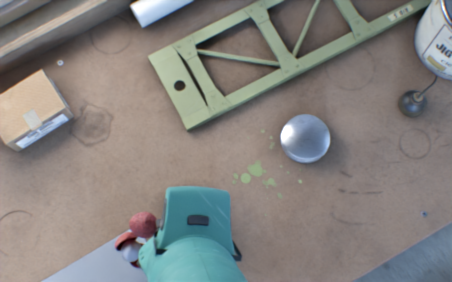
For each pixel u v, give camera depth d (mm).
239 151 1061
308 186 1042
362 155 1052
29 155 1072
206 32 1101
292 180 1045
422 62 1088
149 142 1071
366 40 1104
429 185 1035
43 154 1072
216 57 1106
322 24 1115
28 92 1042
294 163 1052
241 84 1092
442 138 1054
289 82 1089
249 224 1029
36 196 1053
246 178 1048
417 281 1847
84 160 1067
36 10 1230
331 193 1037
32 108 1035
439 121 1062
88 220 1040
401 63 1091
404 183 1037
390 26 1103
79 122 1084
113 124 1081
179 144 1068
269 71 1096
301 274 1006
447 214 1022
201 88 1083
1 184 1061
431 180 1037
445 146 1051
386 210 1027
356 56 1097
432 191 1032
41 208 1048
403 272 1855
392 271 1857
